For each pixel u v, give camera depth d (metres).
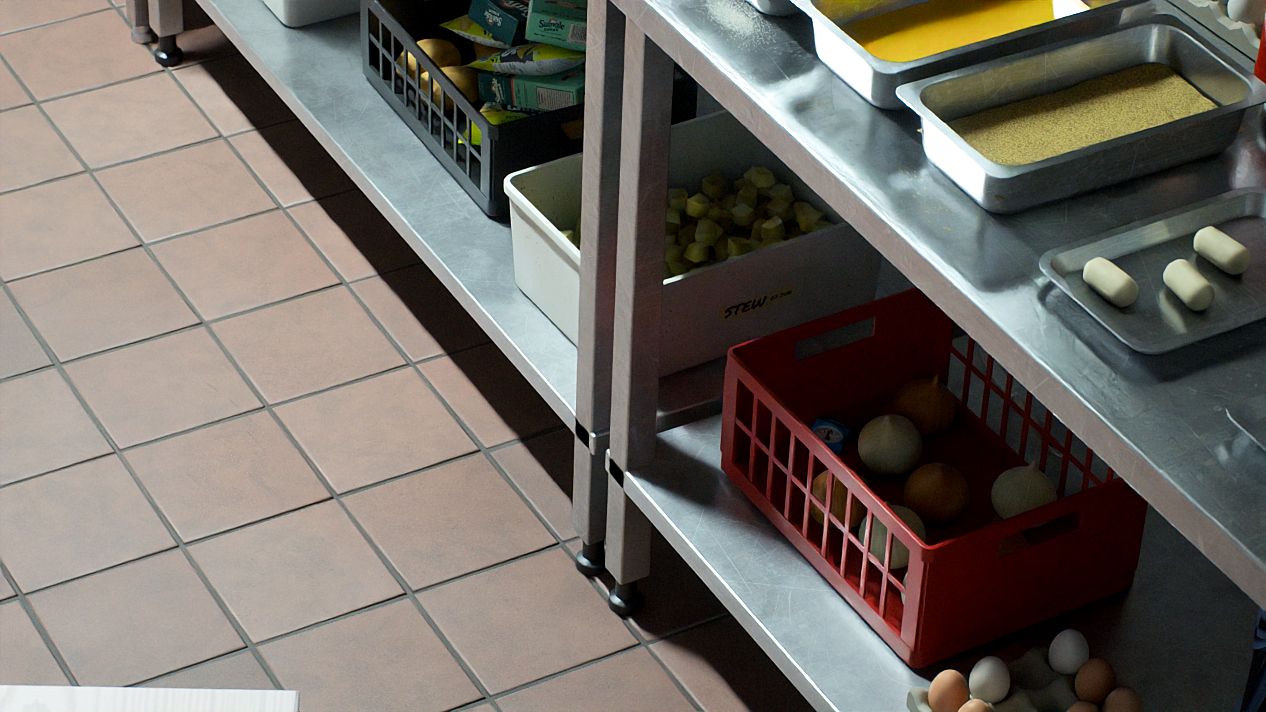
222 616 3.760
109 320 4.231
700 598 3.818
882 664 3.402
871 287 3.908
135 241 4.381
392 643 3.733
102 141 4.584
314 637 3.737
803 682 3.389
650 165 3.417
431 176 4.136
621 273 3.518
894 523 3.334
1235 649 3.442
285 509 3.924
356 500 3.944
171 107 4.664
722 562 3.529
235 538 3.877
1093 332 2.783
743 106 3.097
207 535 3.880
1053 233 2.906
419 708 3.644
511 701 3.660
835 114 3.058
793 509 3.589
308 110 4.255
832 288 3.870
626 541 3.716
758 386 3.516
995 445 3.685
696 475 3.652
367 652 3.719
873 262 3.883
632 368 3.568
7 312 4.237
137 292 4.284
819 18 3.075
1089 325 2.791
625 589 3.774
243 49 4.411
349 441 4.038
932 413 3.668
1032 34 3.069
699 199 3.936
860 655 3.412
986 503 3.611
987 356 3.852
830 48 3.095
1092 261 2.819
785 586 3.499
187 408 4.083
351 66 4.349
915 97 2.964
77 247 4.365
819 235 3.793
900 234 2.898
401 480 3.979
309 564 3.842
